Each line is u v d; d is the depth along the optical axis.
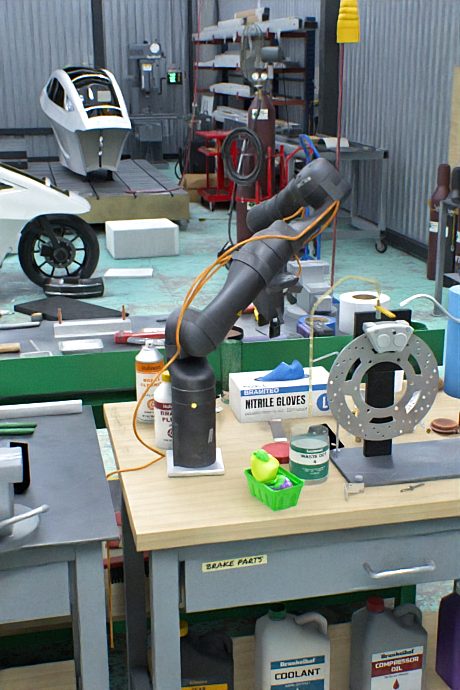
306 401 2.260
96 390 2.480
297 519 1.786
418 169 8.419
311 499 1.853
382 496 1.864
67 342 2.839
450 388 2.406
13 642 2.675
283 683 2.269
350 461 2.001
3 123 15.956
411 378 1.975
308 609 3.103
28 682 2.436
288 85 12.273
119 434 2.182
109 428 2.221
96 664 1.816
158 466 2.008
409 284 7.539
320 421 2.250
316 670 2.277
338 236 8.603
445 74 7.750
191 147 12.406
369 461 2.001
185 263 8.384
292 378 2.287
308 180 1.969
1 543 1.661
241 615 2.809
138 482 1.933
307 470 1.899
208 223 10.423
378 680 2.297
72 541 1.701
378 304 1.889
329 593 1.899
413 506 1.832
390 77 8.926
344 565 1.887
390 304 6.932
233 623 3.029
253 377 2.301
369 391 1.977
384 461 2.000
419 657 2.311
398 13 8.643
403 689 2.325
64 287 7.107
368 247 9.028
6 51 15.651
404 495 1.867
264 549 1.829
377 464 1.986
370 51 9.352
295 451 1.902
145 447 2.107
